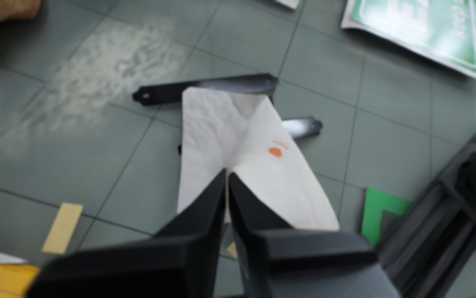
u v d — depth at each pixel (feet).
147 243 0.169
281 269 0.168
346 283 0.169
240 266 0.321
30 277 0.442
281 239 0.173
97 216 0.591
